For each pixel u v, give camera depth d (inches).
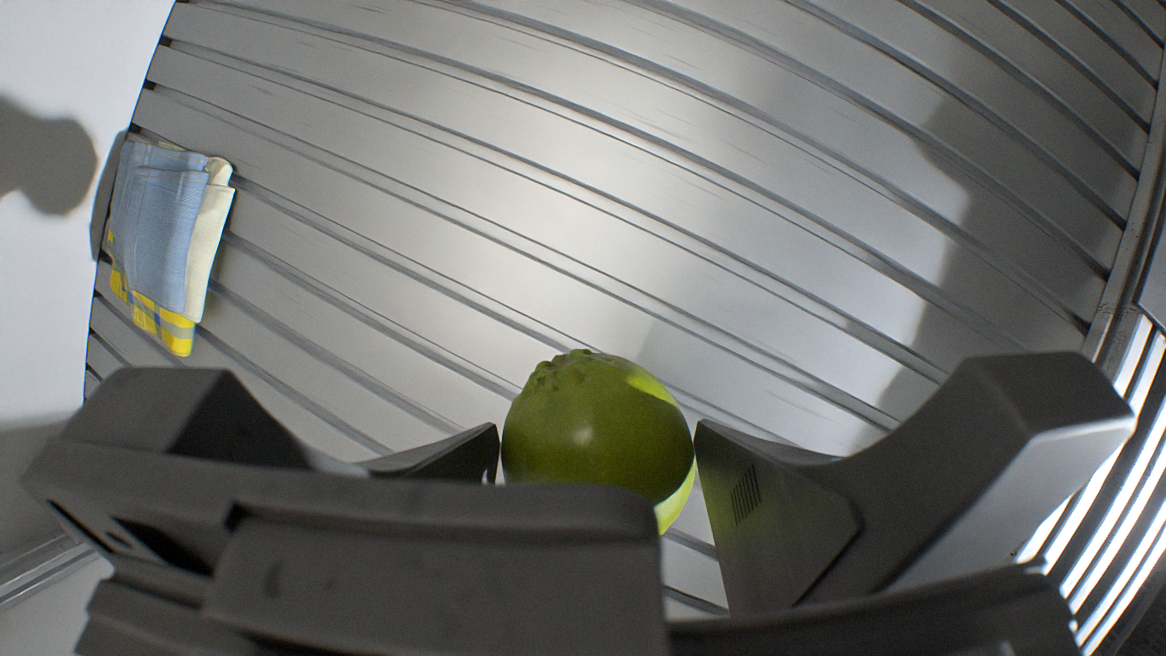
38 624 11.08
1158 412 7.69
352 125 11.29
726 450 4.50
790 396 10.67
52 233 11.12
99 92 10.75
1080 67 8.44
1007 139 9.02
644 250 10.72
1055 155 8.82
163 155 11.34
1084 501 8.28
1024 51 8.57
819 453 3.42
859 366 10.34
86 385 14.32
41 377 12.21
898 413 10.33
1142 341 7.59
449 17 10.59
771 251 10.33
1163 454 7.72
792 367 11.04
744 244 10.39
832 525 2.43
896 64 9.27
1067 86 8.46
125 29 10.51
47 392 12.62
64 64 9.14
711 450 5.04
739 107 10.28
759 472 3.62
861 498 2.21
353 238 12.17
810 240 10.16
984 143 9.15
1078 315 9.26
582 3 10.14
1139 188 8.24
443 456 3.91
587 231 10.84
